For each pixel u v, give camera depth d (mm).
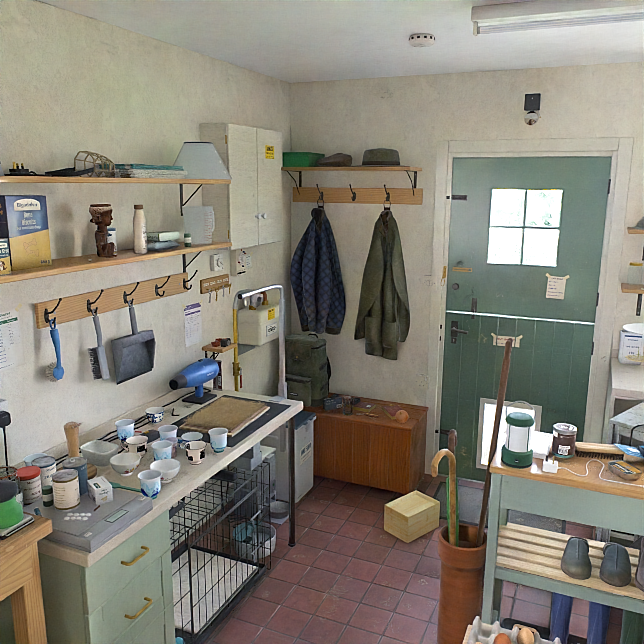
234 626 2665
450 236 3739
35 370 2331
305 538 3330
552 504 2140
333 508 3640
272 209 3541
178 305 3098
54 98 2296
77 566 1847
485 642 1546
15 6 2115
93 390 2616
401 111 3710
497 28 2218
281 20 2436
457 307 3805
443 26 2510
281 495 3720
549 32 2595
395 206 3836
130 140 2682
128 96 2645
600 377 3538
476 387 3854
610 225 3371
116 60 2563
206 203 3186
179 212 3038
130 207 2721
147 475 2165
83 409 2574
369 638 2601
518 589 2924
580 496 2097
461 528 2527
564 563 2219
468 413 3907
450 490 2345
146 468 2373
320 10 2291
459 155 3626
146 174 2480
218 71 3228
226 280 3449
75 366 2512
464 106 3564
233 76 3359
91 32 2428
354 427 3791
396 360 4030
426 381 3933
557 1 2115
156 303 2942
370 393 4147
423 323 3908
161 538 2171
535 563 2291
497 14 2195
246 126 3208
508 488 2191
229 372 3600
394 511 3333
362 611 2764
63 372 2375
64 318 2411
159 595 2203
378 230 3801
